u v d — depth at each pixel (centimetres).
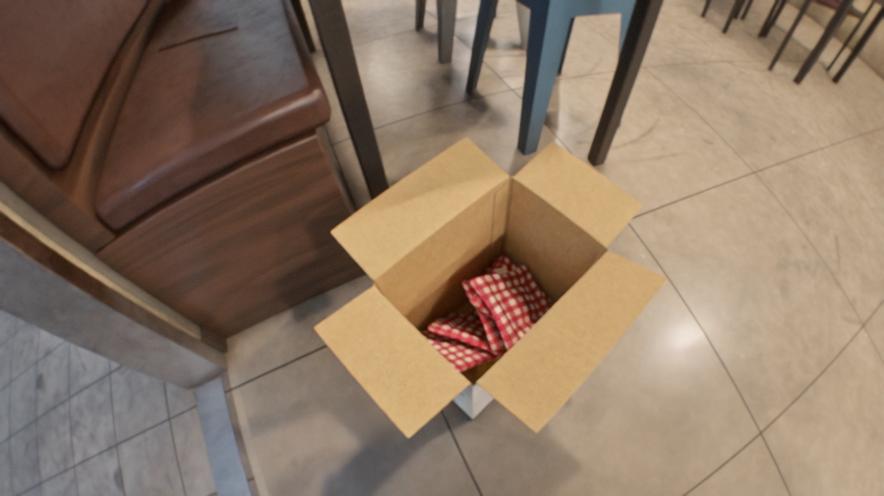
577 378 37.3
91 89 31.7
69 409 66.4
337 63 41.9
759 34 142.0
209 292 59.4
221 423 67.2
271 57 43.6
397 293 52.1
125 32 41.1
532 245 61.4
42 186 26.1
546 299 67.7
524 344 41.7
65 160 27.0
